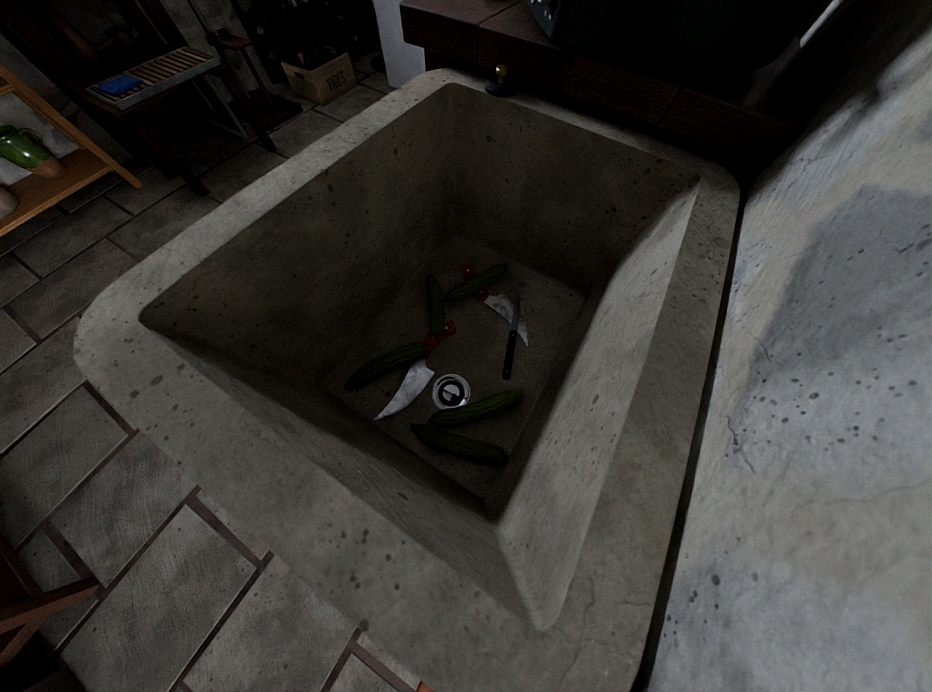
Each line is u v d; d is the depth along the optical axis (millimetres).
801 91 315
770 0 229
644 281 314
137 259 1189
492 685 134
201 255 237
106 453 856
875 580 90
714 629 127
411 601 146
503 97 377
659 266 295
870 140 188
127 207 1316
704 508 166
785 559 117
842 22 308
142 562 745
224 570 751
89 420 894
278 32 1727
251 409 191
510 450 460
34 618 595
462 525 242
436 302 529
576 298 599
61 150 1250
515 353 536
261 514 159
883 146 175
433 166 463
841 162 204
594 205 432
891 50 210
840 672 87
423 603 146
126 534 772
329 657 691
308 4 1619
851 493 108
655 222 398
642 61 290
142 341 201
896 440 104
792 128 274
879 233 150
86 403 916
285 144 1579
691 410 199
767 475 142
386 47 1635
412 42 401
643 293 296
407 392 485
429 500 253
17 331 1016
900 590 84
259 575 755
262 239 273
